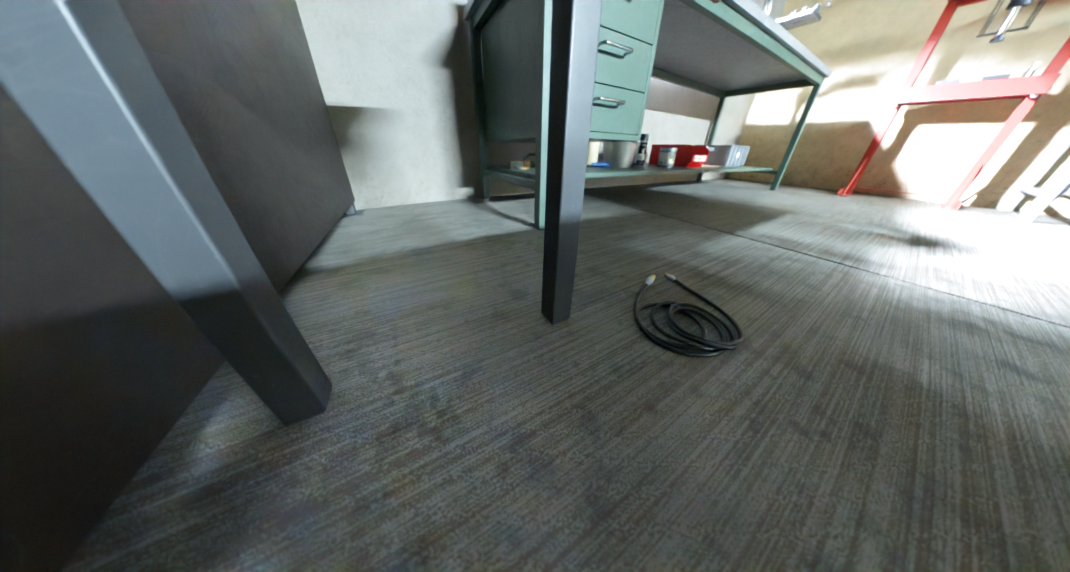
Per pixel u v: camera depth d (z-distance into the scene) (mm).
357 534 168
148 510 172
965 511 172
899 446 217
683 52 1312
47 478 115
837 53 1911
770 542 164
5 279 116
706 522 175
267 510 177
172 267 150
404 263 596
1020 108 1199
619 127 843
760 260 629
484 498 190
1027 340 344
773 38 1089
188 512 173
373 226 883
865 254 676
